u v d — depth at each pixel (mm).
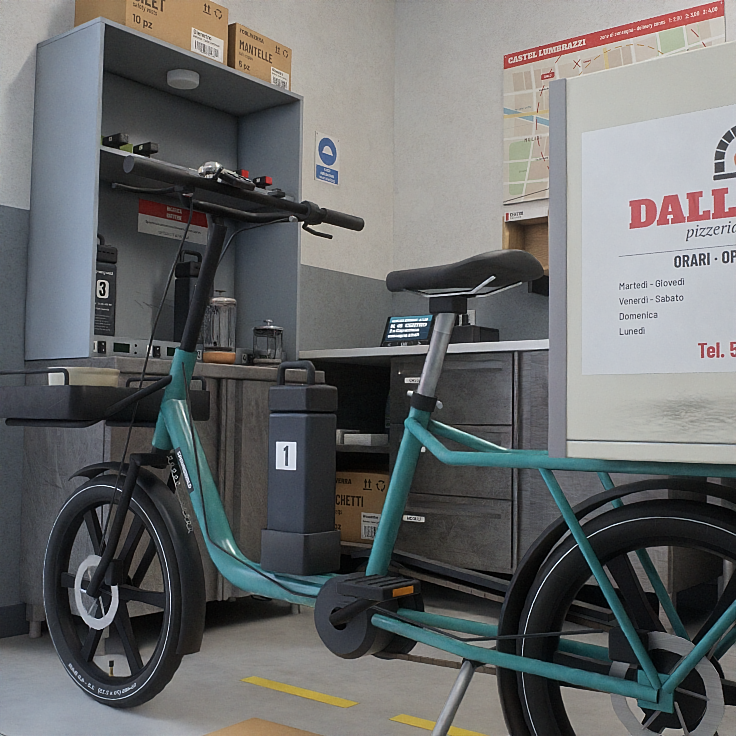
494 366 3139
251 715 2041
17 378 2770
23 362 2787
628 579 1352
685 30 3401
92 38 2647
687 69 1092
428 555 3233
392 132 4228
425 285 1587
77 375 2112
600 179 1154
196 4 2934
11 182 2768
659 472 1240
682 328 1081
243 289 3398
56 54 2758
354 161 4014
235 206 3345
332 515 1753
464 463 1429
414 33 4193
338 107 3940
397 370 3356
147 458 1980
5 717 1989
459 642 1449
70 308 2643
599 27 3630
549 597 1411
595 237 1154
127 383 2403
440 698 2188
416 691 2243
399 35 4245
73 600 2574
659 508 1315
